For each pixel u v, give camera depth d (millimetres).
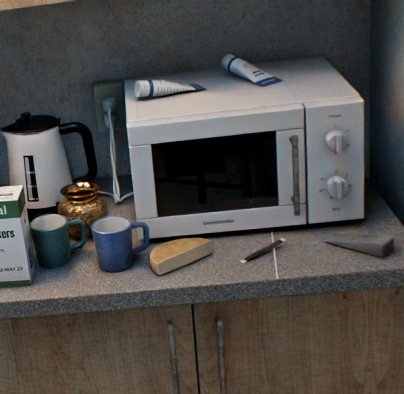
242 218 1819
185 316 1750
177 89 1894
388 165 2019
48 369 1830
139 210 1833
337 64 2097
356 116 1712
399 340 1728
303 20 2064
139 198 1822
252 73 1906
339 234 1765
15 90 2196
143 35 2112
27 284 1773
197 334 1764
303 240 1780
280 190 1787
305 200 1791
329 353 1754
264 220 1816
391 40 1899
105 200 2116
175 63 2132
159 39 2112
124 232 1740
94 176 2076
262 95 1814
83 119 2210
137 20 2099
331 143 1715
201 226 1835
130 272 1763
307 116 1721
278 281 1657
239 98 1818
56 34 2130
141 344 1785
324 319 1725
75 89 2181
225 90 1882
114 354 1801
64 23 2118
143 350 1791
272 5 2057
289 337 1748
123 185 2186
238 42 2098
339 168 1757
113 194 2126
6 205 1709
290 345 1755
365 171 2197
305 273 1657
